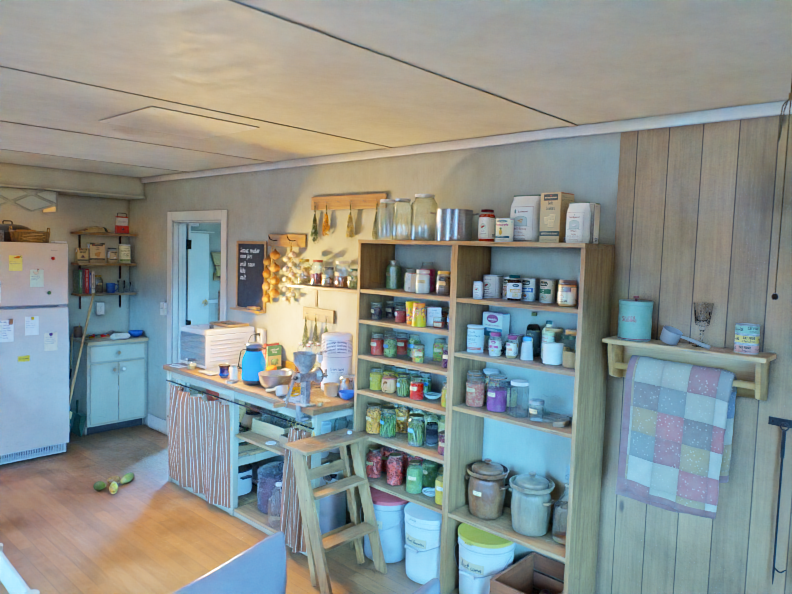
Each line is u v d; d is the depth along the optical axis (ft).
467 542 10.373
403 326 11.332
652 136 9.173
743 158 8.373
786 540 8.173
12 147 14.230
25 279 16.243
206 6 5.430
